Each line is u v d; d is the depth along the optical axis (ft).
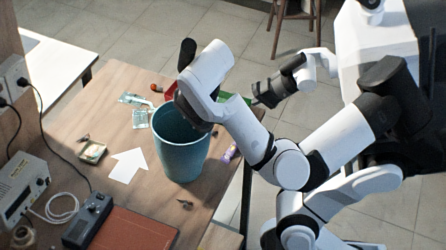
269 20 11.267
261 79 10.293
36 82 6.062
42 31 11.276
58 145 5.366
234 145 5.327
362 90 3.818
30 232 4.378
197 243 4.579
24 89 4.829
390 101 3.571
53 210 4.790
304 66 5.602
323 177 3.605
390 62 3.680
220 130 5.573
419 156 4.731
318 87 10.163
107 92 5.966
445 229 7.877
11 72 4.608
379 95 3.621
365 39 4.013
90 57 6.419
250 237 7.699
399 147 4.685
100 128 5.554
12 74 4.626
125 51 10.838
